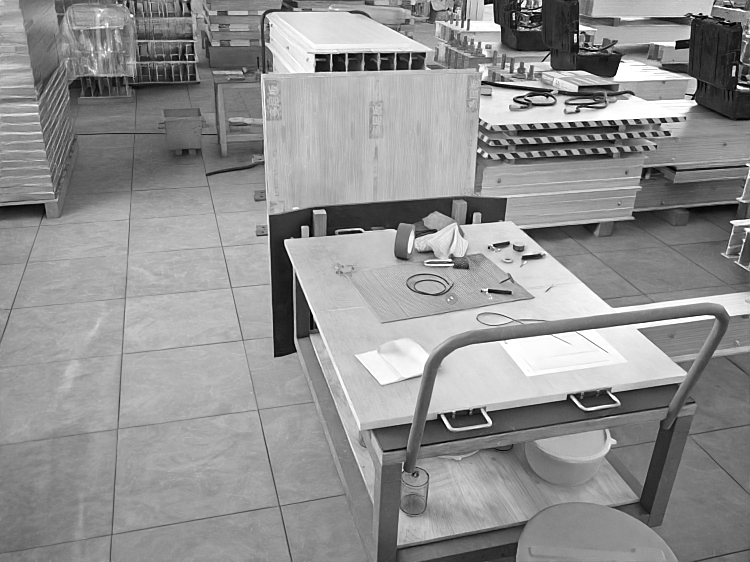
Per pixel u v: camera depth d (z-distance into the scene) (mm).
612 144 4006
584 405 1754
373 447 1659
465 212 2824
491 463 2086
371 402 1705
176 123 5255
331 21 4337
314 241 2532
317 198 2897
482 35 7930
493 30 7946
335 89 2752
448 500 1949
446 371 1830
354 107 2797
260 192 3050
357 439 2165
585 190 4081
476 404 1710
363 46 3637
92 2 7033
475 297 2185
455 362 1868
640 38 10045
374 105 2815
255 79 5228
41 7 4422
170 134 5286
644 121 3939
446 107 2896
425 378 1427
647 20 10467
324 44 3580
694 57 4752
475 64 6450
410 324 2036
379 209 2770
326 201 2912
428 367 1407
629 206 4229
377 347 1923
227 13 8240
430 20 12658
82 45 6722
